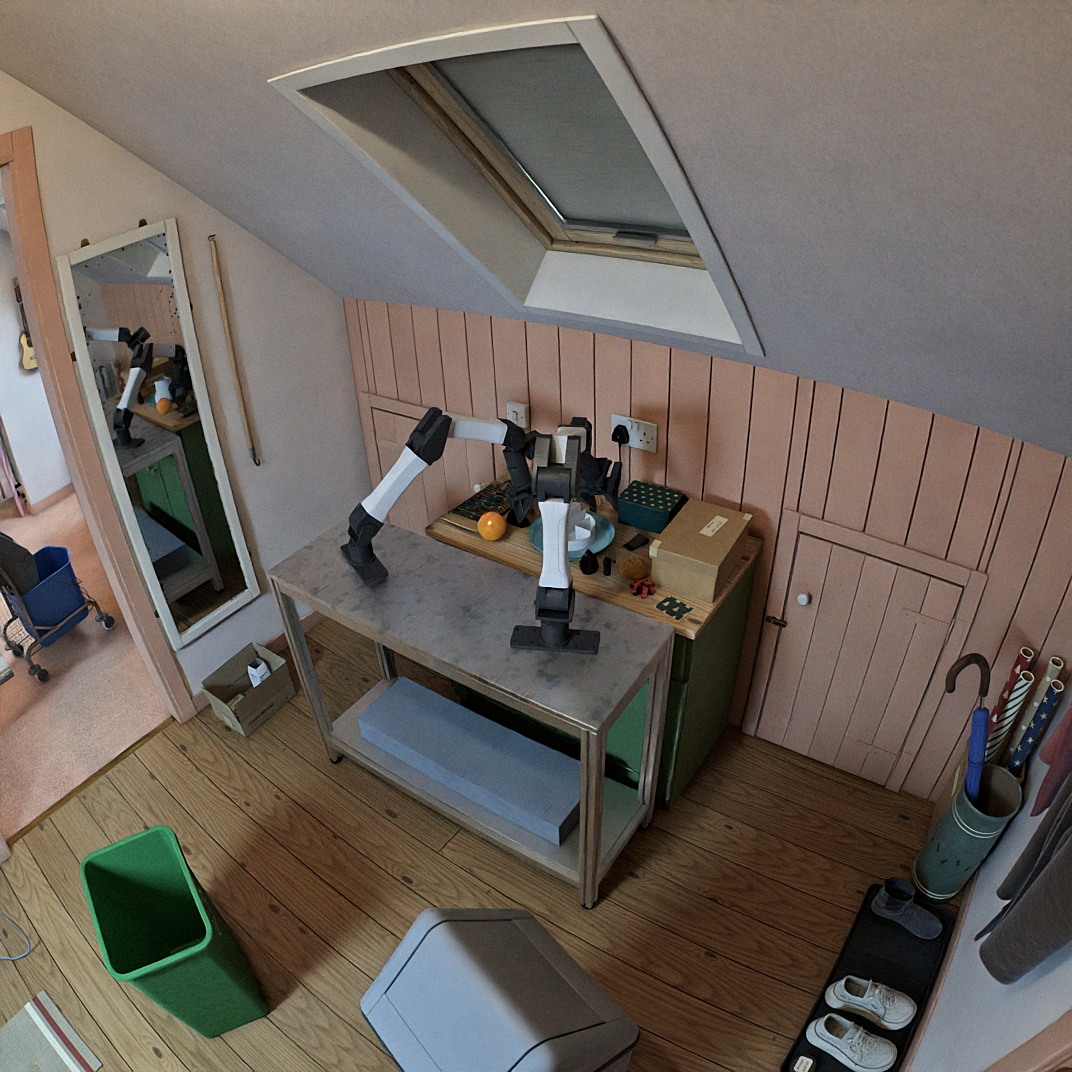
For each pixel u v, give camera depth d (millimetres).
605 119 1328
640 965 1692
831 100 756
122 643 2902
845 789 2120
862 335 1353
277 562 2728
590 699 1490
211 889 1897
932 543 1672
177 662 2430
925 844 1728
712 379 1870
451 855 2039
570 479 1469
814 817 2046
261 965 1689
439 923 1019
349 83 1268
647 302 1811
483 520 2019
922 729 1910
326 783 2280
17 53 1127
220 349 2232
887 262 1060
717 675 2062
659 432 2055
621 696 1491
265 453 2531
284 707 2583
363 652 2836
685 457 2042
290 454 2632
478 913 1105
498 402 2378
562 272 1963
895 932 1640
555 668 1574
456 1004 929
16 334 3521
